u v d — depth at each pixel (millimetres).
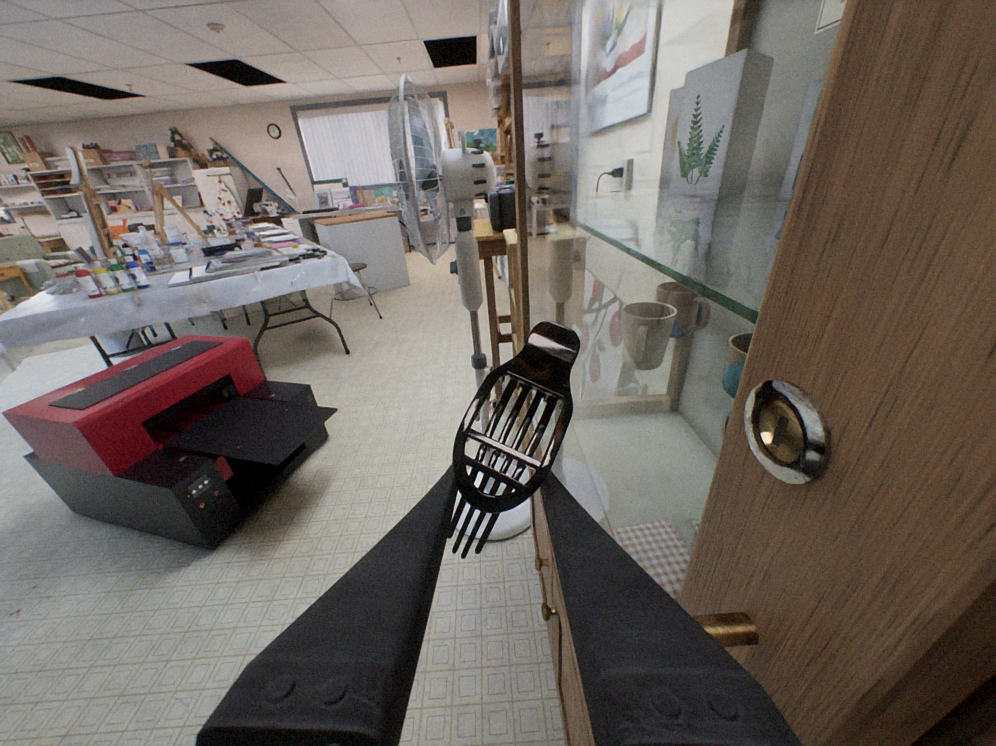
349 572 98
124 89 4376
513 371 165
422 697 905
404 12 3034
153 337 3463
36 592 1241
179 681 978
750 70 415
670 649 75
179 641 1066
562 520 124
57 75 3706
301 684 68
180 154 5954
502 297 3655
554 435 148
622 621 82
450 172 848
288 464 1686
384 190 6258
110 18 2679
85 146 5681
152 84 4287
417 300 3803
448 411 1983
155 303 1872
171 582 1232
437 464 1627
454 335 2903
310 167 6083
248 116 5744
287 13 2856
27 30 2743
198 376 1484
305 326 3381
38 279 4689
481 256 1544
